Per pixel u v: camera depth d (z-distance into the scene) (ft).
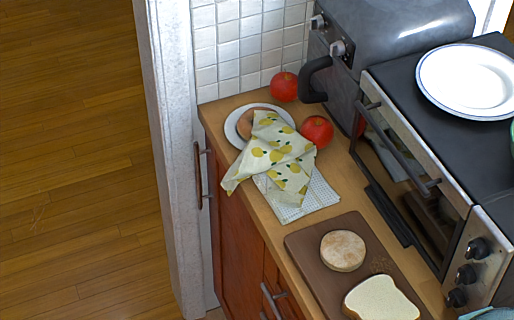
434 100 4.058
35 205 8.472
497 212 3.581
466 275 3.753
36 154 9.035
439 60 4.313
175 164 5.651
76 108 9.629
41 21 10.931
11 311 7.494
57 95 9.797
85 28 10.836
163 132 5.403
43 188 8.655
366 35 4.417
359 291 4.088
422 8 4.472
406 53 4.470
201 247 6.689
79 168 8.890
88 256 7.992
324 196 4.721
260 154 4.769
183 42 4.801
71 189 8.654
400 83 4.239
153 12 4.560
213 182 5.804
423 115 4.054
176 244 6.483
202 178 5.985
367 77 4.292
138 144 9.196
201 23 4.797
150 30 4.688
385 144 3.996
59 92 9.840
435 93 4.105
